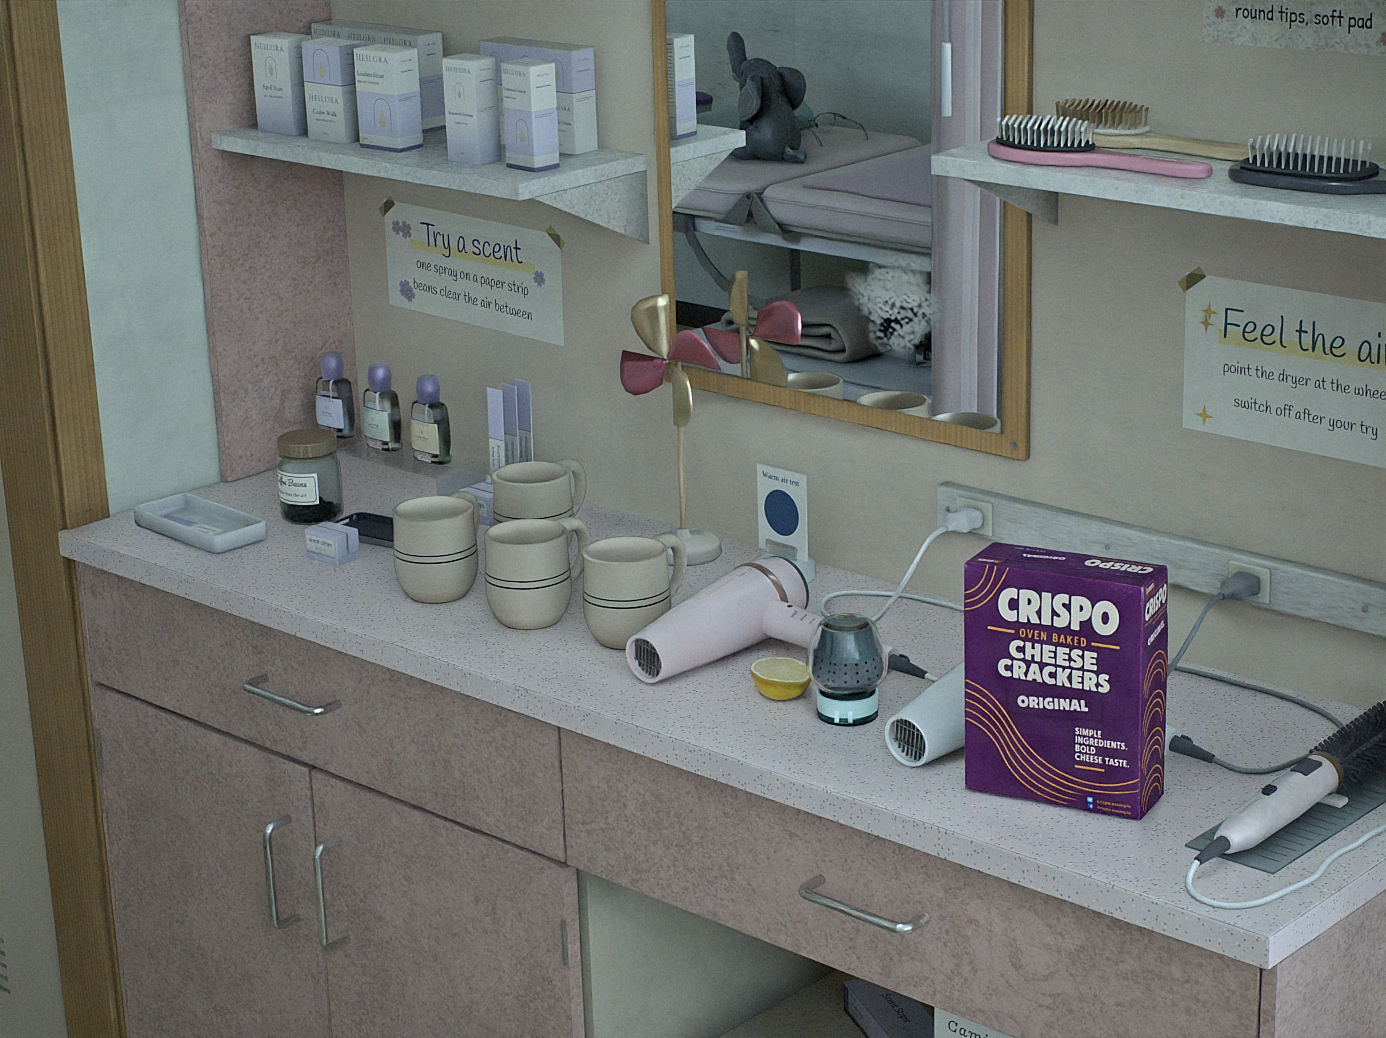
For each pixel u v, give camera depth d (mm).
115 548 3100
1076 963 2296
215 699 3060
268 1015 3151
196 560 3053
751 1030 2952
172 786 3165
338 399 3300
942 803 2385
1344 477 2505
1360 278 2442
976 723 2380
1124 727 2312
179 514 3193
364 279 3380
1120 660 2294
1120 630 2286
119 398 3197
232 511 3149
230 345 3280
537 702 2660
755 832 2520
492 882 2805
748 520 3037
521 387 3164
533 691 2661
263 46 3157
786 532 2919
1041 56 2613
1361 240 2431
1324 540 2537
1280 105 2452
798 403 2924
